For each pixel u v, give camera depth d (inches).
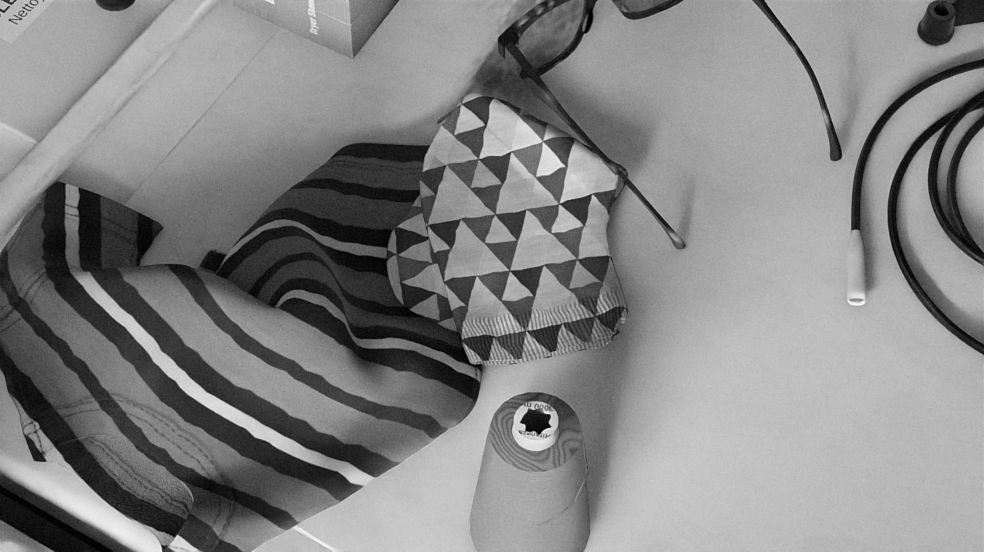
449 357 37.23
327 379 36.00
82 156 40.66
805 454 36.92
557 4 40.70
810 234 39.70
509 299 38.48
